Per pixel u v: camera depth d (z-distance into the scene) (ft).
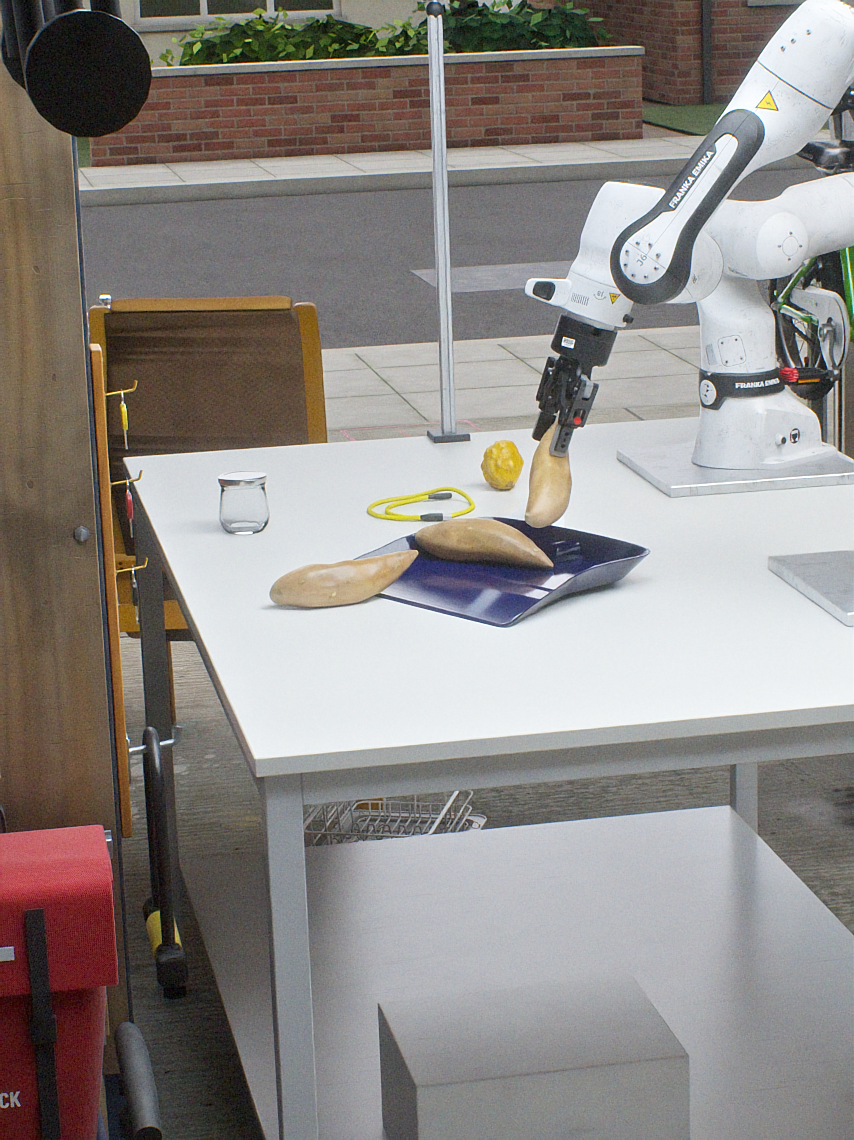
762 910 13.554
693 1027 12.170
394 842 14.743
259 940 13.395
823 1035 12.030
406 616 10.698
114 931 9.304
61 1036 9.385
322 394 16.870
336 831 16.465
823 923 13.351
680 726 9.238
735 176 10.369
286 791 9.050
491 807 17.599
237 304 16.754
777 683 9.604
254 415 16.941
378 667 9.989
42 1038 9.352
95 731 9.783
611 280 10.813
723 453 12.997
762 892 13.801
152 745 9.852
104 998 9.446
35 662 9.682
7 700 9.694
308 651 10.240
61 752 9.776
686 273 10.445
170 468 13.748
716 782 17.936
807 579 10.832
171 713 19.612
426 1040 10.760
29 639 9.658
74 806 9.832
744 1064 11.761
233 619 10.745
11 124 9.234
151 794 10.182
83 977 9.317
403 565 10.991
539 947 13.178
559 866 14.284
